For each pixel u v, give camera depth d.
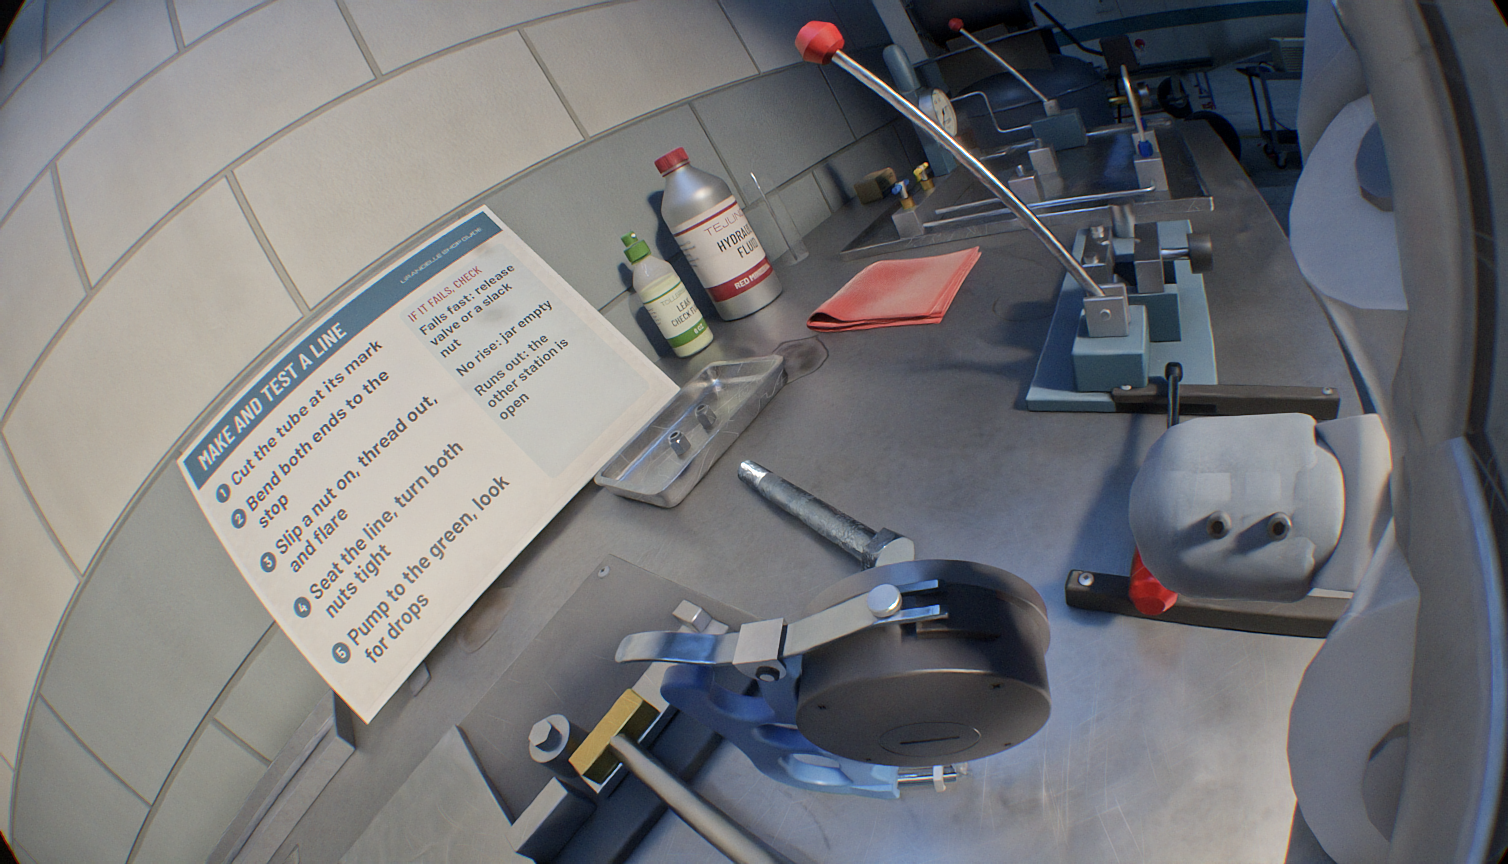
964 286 0.432
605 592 0.313
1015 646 0.085
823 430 0.358
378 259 0.429
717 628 0.236
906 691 0.085
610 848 0.165
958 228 0.519
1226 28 1.728
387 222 0.430
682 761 0.191
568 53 0.547
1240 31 1.669
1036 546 0.204
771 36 0.806
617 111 0.611
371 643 0.330
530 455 0.441
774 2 0.807
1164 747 0.112
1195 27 1.882
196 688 0.271
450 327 0.443
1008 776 0.136
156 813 0.173
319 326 0.384
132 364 0.237
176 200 0.248
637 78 0.626
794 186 0.860
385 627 0.340
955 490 0.255
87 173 0.140
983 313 0.380
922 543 0.239
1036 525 0.212
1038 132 0.651
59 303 0.148
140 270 0.230
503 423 0.439
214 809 0.243
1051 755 0.134
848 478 0.305
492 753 0.235
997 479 0.246
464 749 0.235
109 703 0.172
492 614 0.370
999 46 0.779
